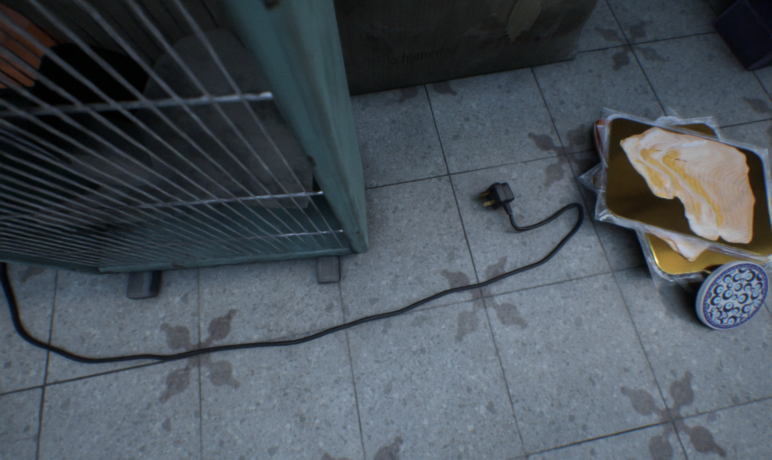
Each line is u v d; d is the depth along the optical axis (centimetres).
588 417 36.9
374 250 42.4
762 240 38.8
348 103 25.4
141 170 22.5
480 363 38.5
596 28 54.2
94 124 20.3
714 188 40.8
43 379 37.4
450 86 50.3
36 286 40.6
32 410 36.5
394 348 38.9
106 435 35.8
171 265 37.5
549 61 51.1
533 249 42.7
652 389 37.8
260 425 36.3
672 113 49.3
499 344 39.1
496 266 42.0
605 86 50.7
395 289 41.0
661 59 52.4
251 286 40.9
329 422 36.5
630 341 39.4
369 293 40.8
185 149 22.6
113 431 36.0
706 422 36.9
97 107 12.1
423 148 47.0
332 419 36.6
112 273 38.3
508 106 49.4
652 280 41.7
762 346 39.4
